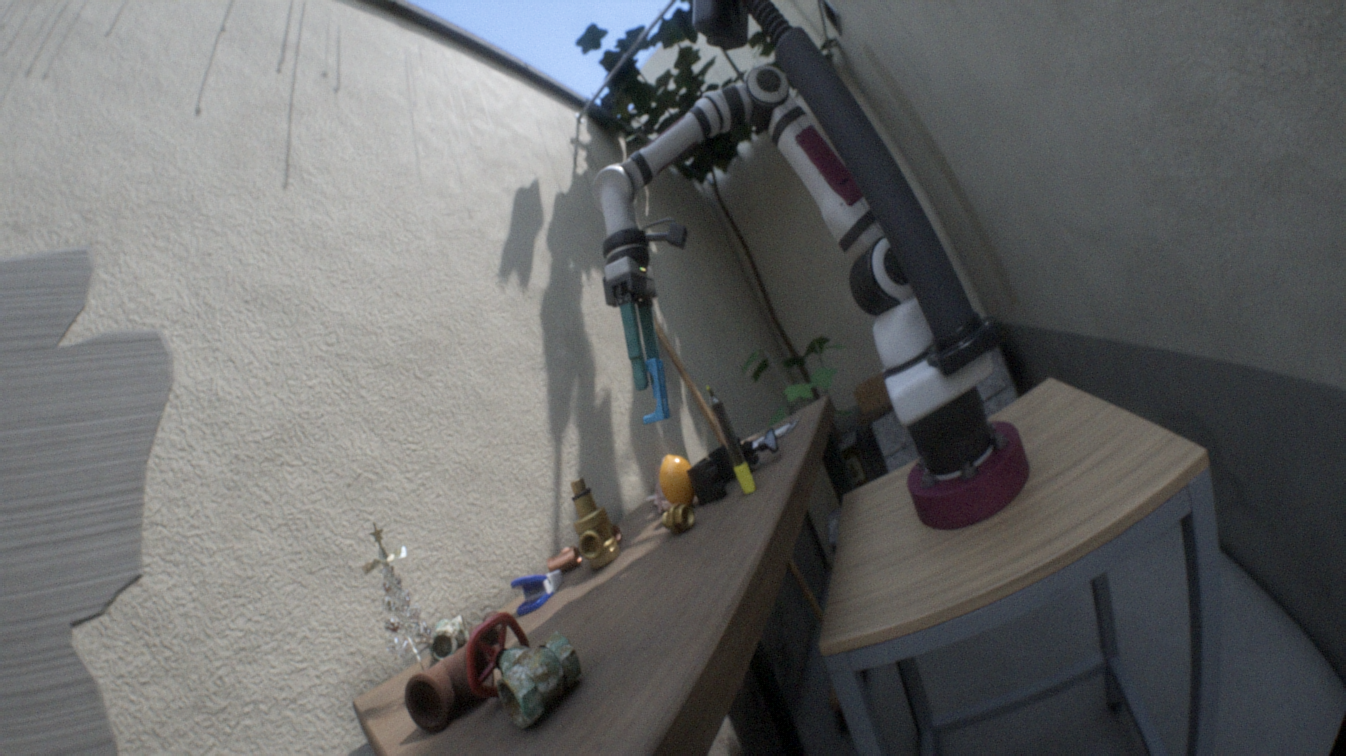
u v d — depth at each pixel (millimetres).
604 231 1308
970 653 676
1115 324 573
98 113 226
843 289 2197
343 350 501
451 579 487
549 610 397
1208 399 268
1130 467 186
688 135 515
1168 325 369
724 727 715
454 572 495
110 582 150
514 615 436
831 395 2265
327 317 497
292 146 532
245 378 367
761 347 2157
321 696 289
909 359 404
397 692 296
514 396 732
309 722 264
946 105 1093
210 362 333
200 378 316
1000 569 246
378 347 551
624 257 479
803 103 2266
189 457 277
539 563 610
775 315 2332
